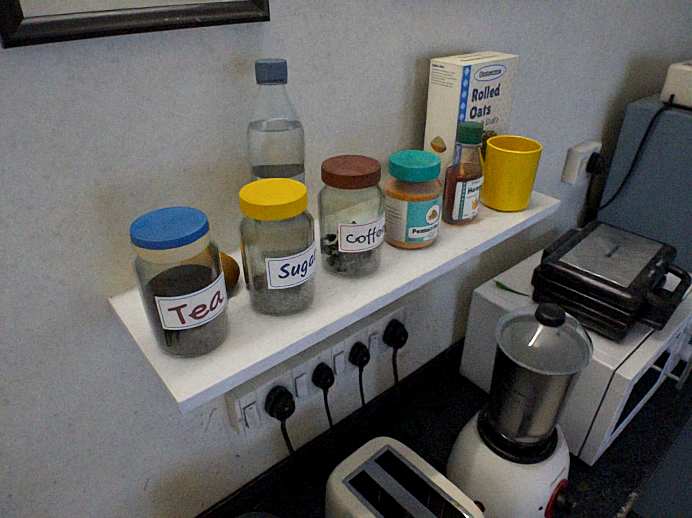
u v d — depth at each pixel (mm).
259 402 730
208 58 502
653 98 1202
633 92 1281
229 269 526
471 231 668
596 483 917
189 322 428
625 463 953
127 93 464
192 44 485
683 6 1282
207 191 567
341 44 605
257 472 862
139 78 466
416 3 656
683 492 1388
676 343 999
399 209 597
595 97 1138
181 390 419
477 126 618
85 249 500
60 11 394
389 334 867
